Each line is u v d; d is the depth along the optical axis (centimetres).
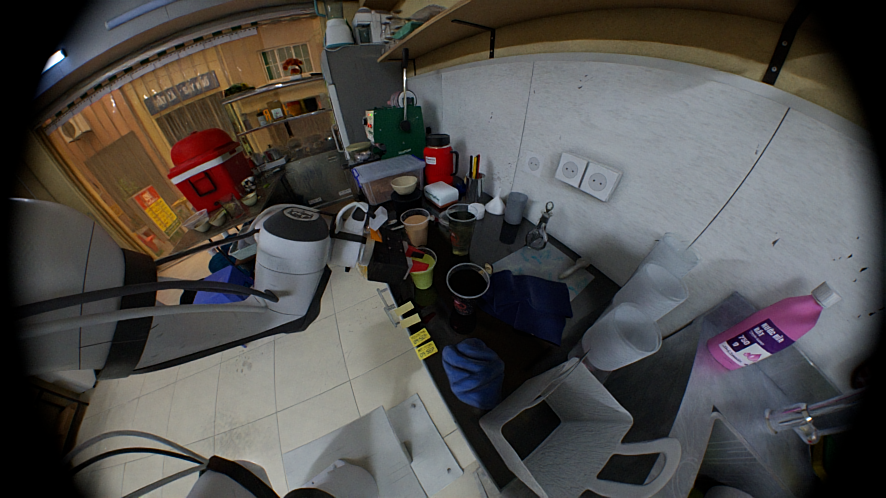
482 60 58.9
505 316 44.7
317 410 78.0
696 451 12.4
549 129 51.7
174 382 67.3
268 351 98.1
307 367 94.3
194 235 77.7
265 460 54.8
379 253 33.2
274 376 87.6
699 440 13.2
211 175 88.3
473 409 30.5
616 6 20.8
